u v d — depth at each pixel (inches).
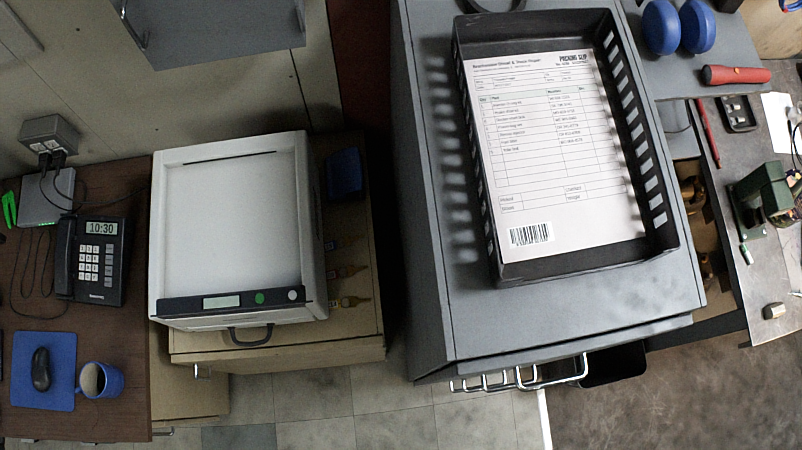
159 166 43.59
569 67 29.10
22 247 49.36
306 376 72.89
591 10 27.94
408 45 29.89
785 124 46.68
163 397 49.25
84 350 45.84
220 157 44.27
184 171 44.69
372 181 68.33
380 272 77.99
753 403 69.25
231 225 43.00
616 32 27.44
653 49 33.45
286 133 44.57
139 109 45.13
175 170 44.73
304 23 35.30
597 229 25.83
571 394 71.37
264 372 69.49
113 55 37.55
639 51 34.51
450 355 24.14
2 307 47.06
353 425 70.54
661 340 58.03
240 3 30.45
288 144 44.22
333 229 50.83
